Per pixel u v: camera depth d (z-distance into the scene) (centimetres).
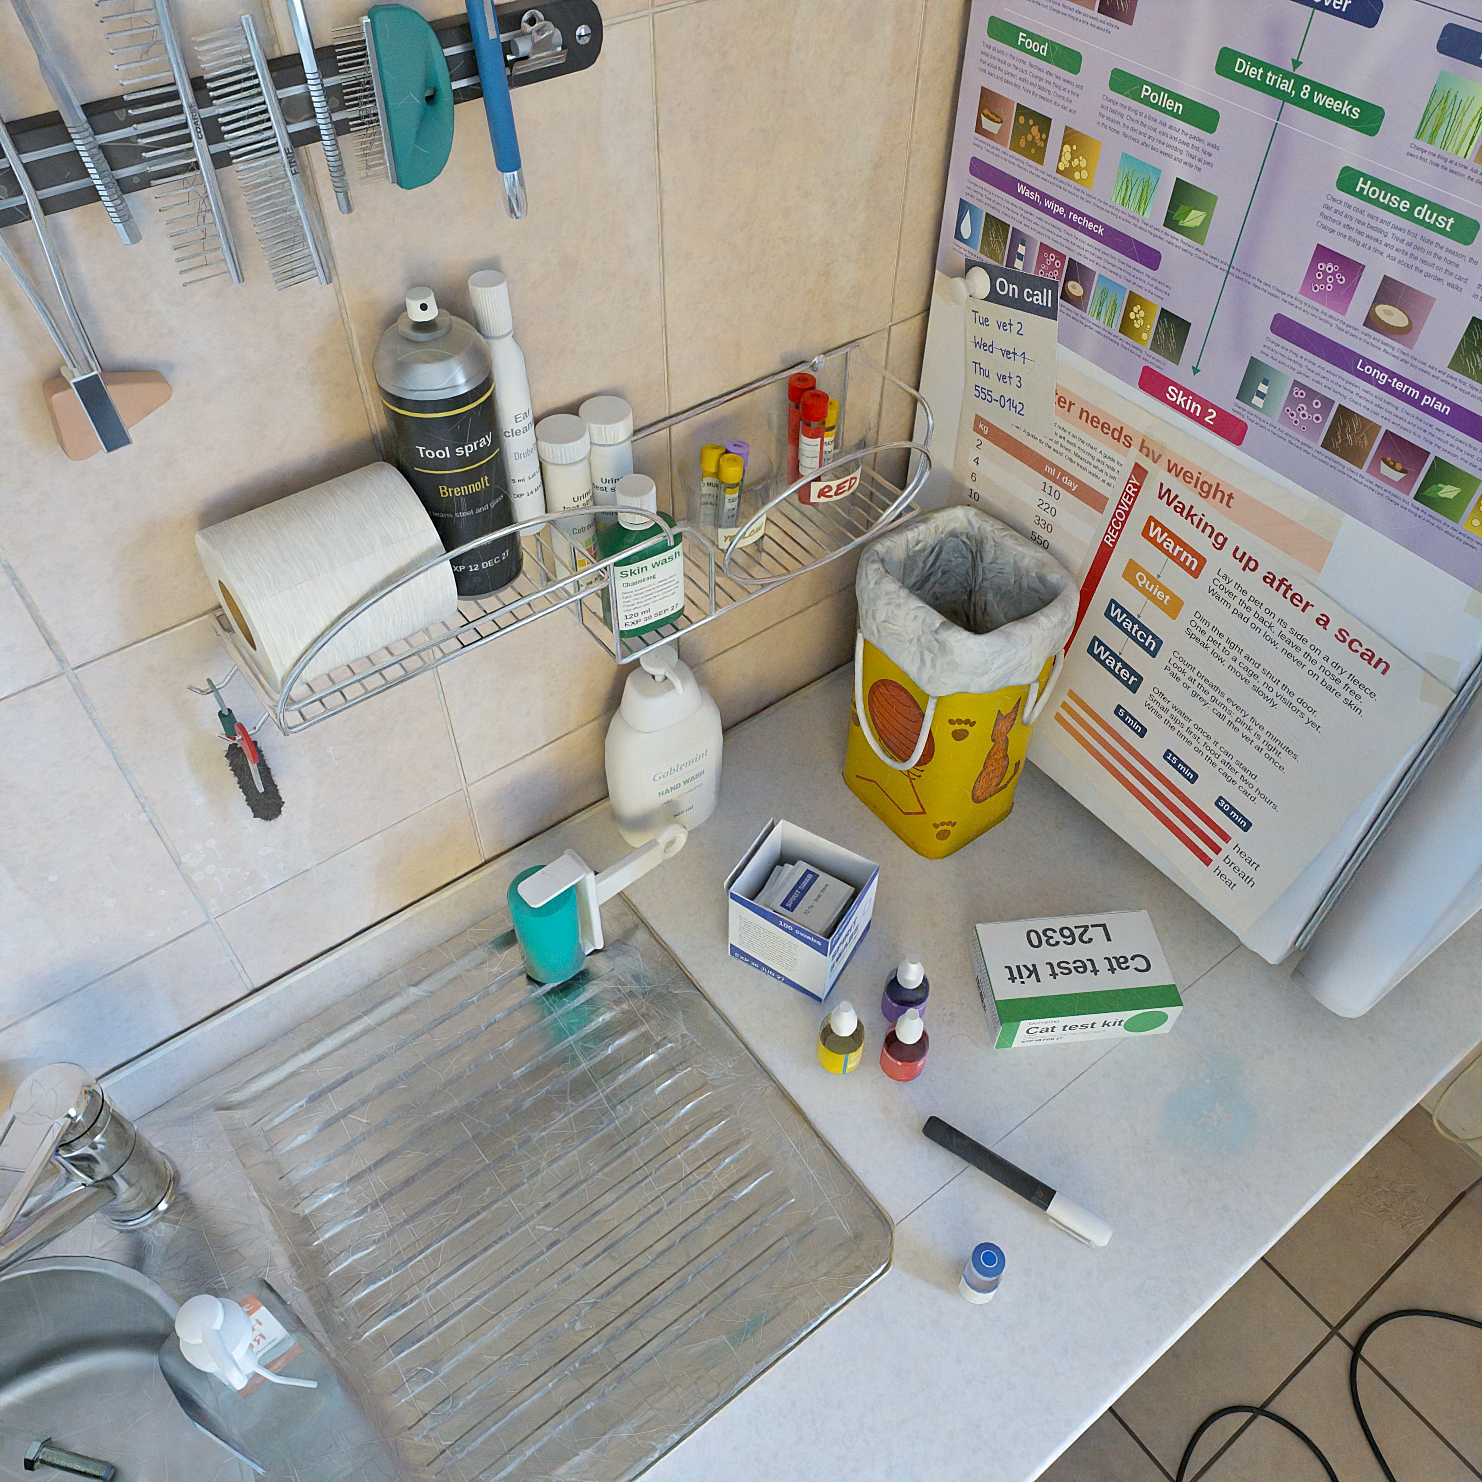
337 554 62.9
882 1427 74.6
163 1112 86.8
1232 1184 84.6
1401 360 63.5
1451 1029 92.5
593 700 97.1
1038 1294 79.7
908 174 83.0
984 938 92.7
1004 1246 81.7
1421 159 58.3
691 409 84.3
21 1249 72.1
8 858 72.3
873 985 94.5
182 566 67.5
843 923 88.0
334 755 83.5
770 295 82.0
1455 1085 163.2
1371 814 78.9
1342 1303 160.3
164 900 82.0
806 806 105.9
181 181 55.5
